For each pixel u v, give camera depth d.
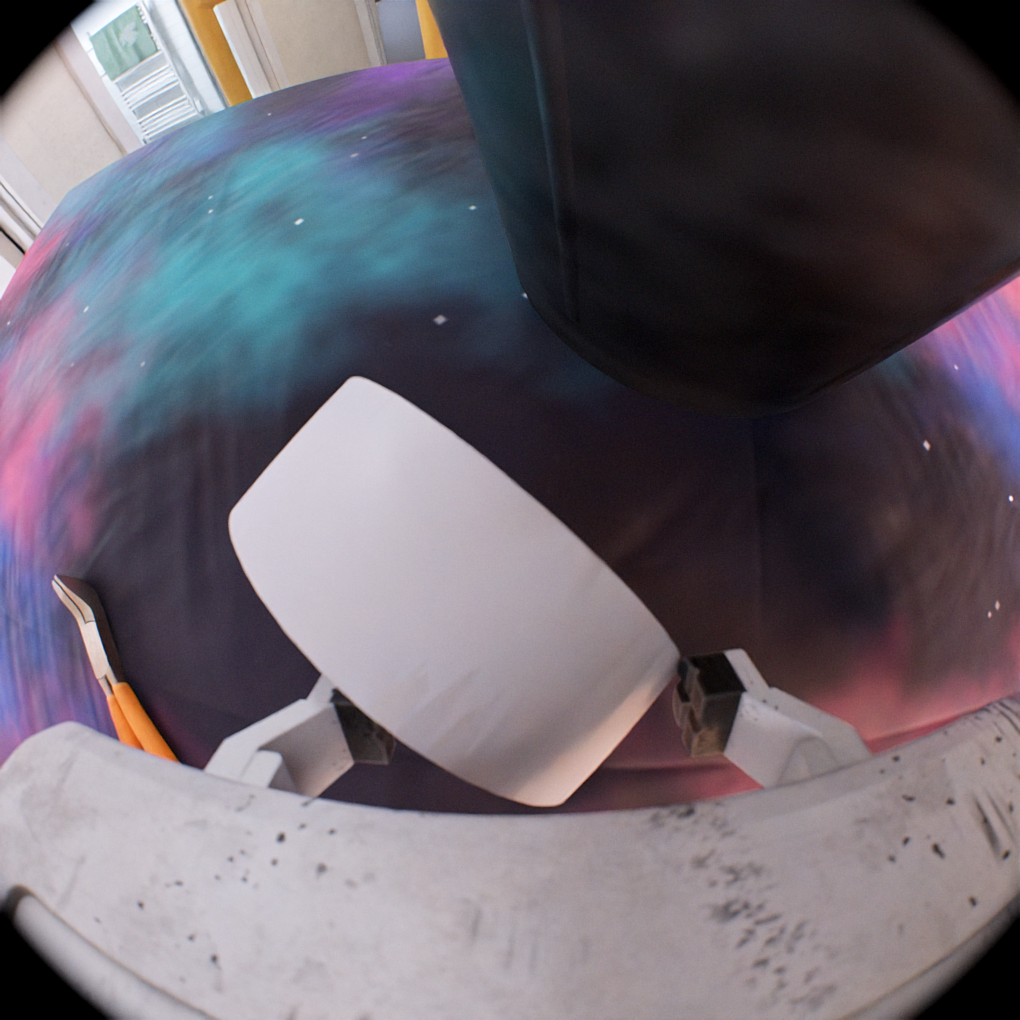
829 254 0.081
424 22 0.713
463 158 0.263
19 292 0.297
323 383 0.218
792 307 0.107
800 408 0.205
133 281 0.259
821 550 0.187
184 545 0.200
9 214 0.335
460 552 0.073
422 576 0.072
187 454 0.213
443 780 0.170
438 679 0.070
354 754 0.089
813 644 0.176
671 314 0.138
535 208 0.133
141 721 0.164
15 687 0.178
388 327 0.225
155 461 0.213
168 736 0.174
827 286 0.092
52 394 0.237
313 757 0.079
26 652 0.185
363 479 0.078
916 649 0.170
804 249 0.083
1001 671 0.158
